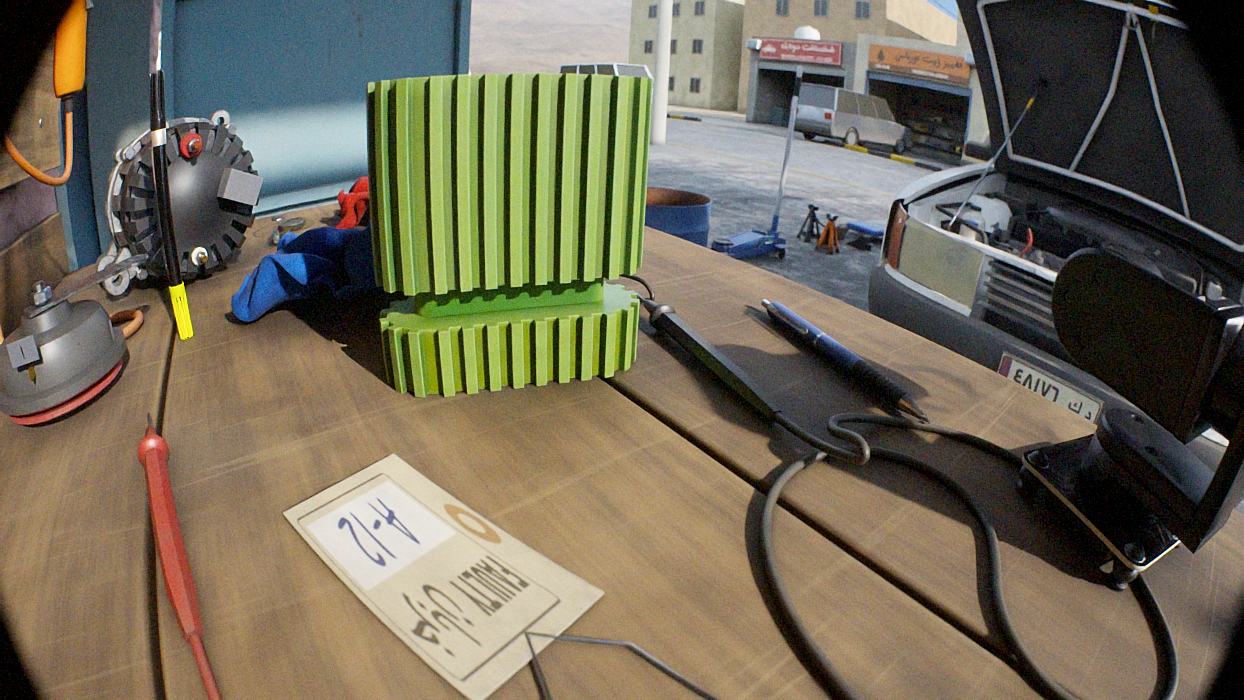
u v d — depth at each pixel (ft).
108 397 0.713
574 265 0.783
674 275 1.316
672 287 1.241
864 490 0.651
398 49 5.088
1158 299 0.409
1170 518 0.424
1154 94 3.797
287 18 4.184
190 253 1.136
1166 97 3.718
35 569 0.380
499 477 0.647
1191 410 0.376
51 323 0.604
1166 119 3.948
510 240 0.727
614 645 0.451
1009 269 4.608
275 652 0.399
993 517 0.601
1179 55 3.114
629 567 0.537
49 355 0.572
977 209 6.215
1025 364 4.352
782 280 1.341
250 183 1.172
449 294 0.785
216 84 4.017
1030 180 7.026
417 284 0.723
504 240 0.735
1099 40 3.940
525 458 0.682
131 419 0.668
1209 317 0.343
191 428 0.670
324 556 0.504
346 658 0.410
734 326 1.070
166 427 0.663
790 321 1.033
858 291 10.825
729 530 0.588
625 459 0.692
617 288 0.925
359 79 4.975
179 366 0.825
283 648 0.404
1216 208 4.068
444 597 0.481
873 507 0.623
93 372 0.645
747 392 0.805
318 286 0.981
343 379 0.821
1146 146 4.530
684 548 0.563
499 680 0.409
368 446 0.678
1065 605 0.463
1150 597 0.434
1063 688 0.374
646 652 0.450
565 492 0.631
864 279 11.593
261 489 0.582
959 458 0.713
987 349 4.709
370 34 4.820
